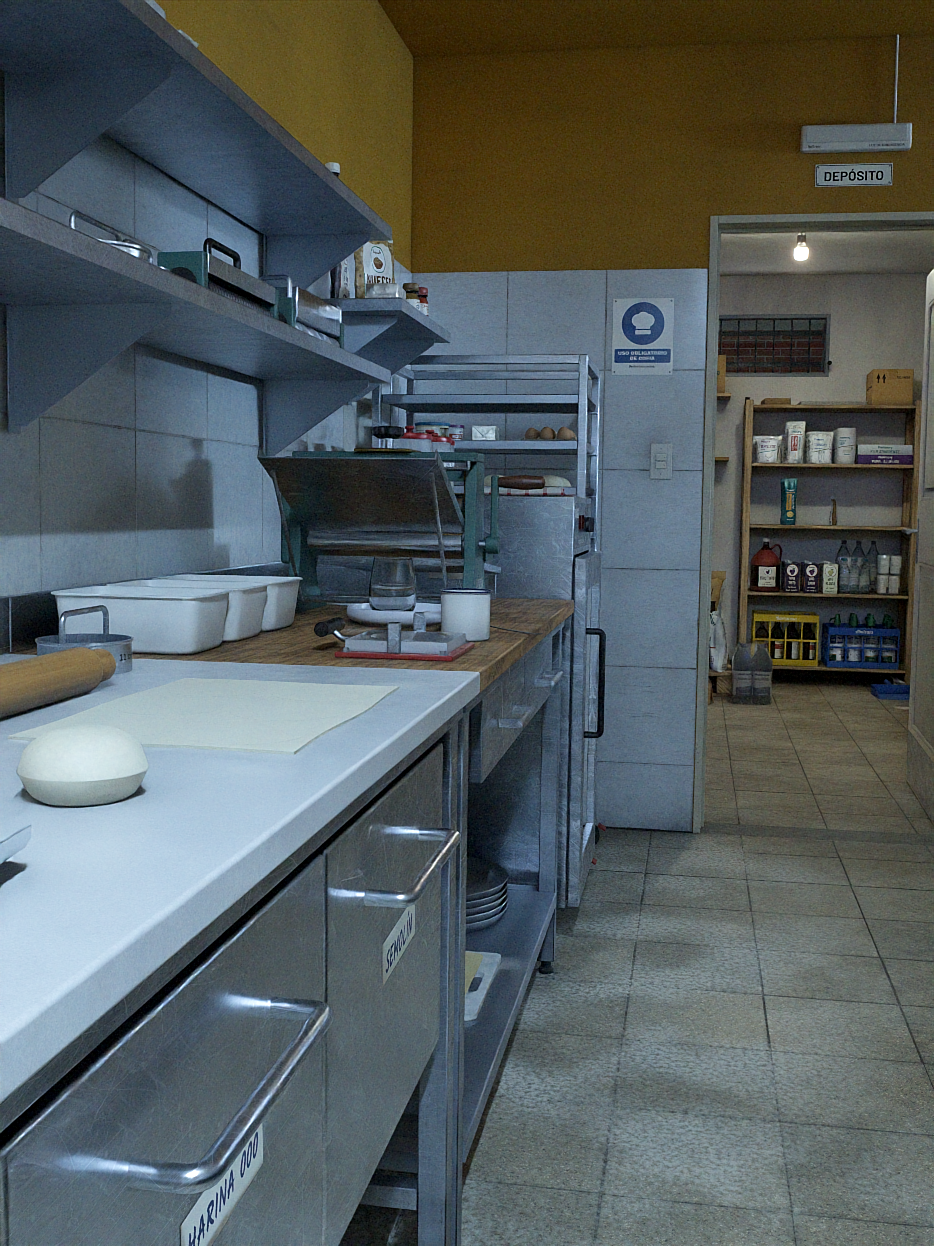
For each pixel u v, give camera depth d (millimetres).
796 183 4024
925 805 4539
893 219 3979
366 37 3618
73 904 672
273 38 2842
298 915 993
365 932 1205
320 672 1609
